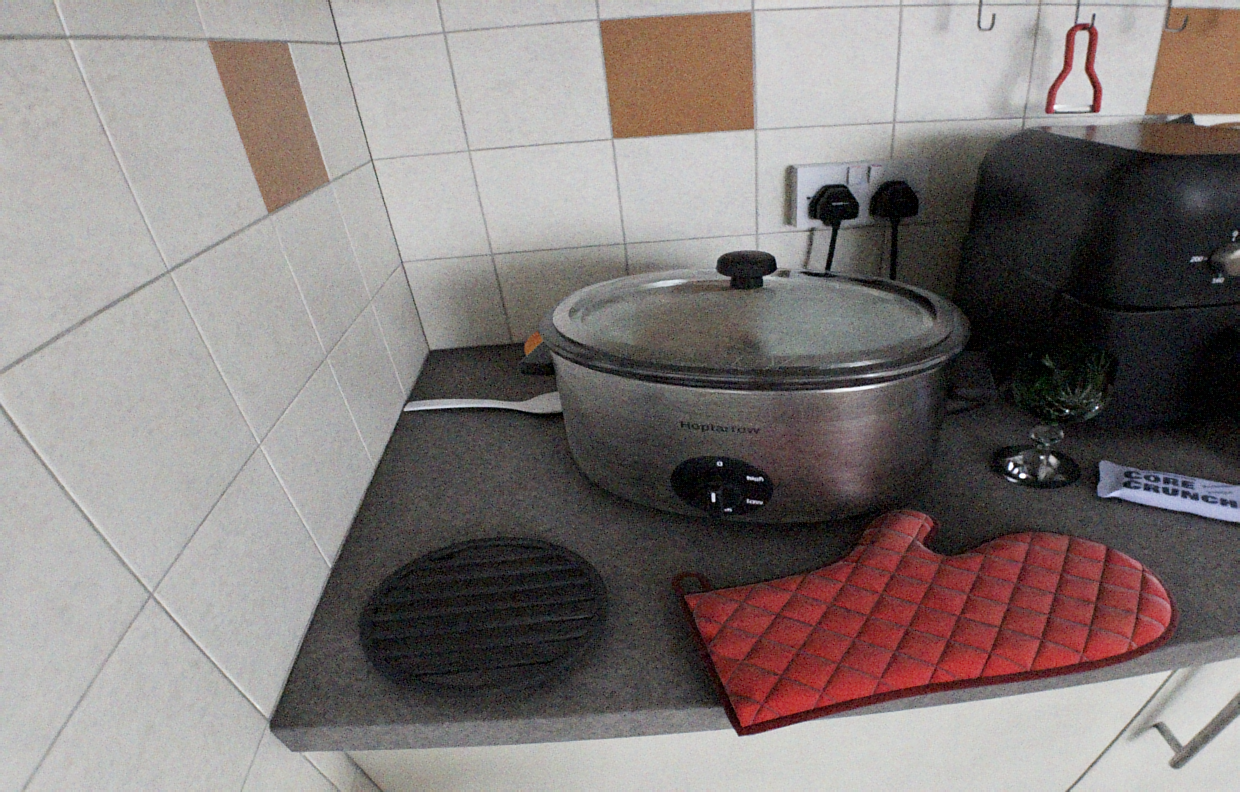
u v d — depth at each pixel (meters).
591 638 0.432
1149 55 0.733
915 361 0.445
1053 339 0.602
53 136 0.289
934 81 0.747
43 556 0.258
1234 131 0.604
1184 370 0.567
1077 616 0.400
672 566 0.510
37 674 0.240
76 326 0.299
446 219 0.816
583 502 0.591
